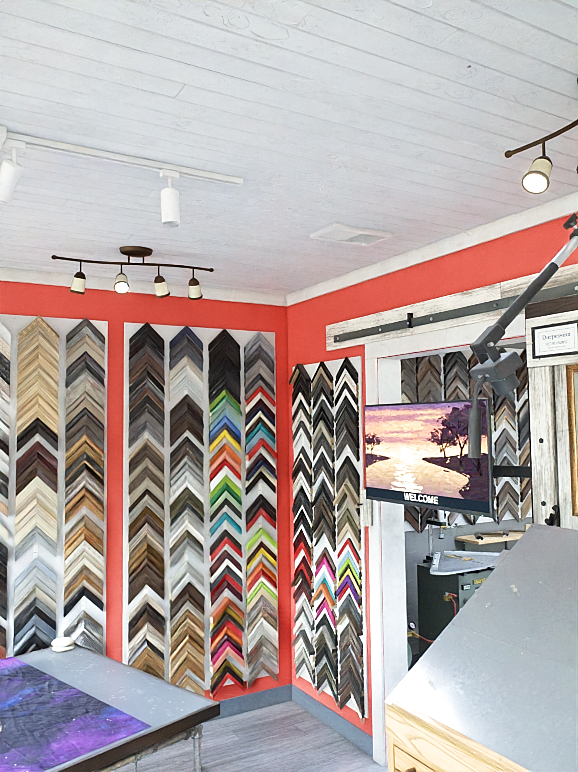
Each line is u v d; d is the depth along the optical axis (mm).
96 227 2984
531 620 1999
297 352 4474
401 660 3657
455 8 1435
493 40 1556
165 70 1670
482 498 2741
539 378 2669
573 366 2491
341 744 3814
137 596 3947
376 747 3609
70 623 3747
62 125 1970
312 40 1548
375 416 3381
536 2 1418
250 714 4224
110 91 1772
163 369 4096
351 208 2764
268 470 4391
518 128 2030
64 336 3830
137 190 2521
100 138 2069
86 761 1963
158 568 4021
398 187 2519
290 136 2062
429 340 3310
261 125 1984
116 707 2326
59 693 2450
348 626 3854
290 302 4536
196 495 4155
